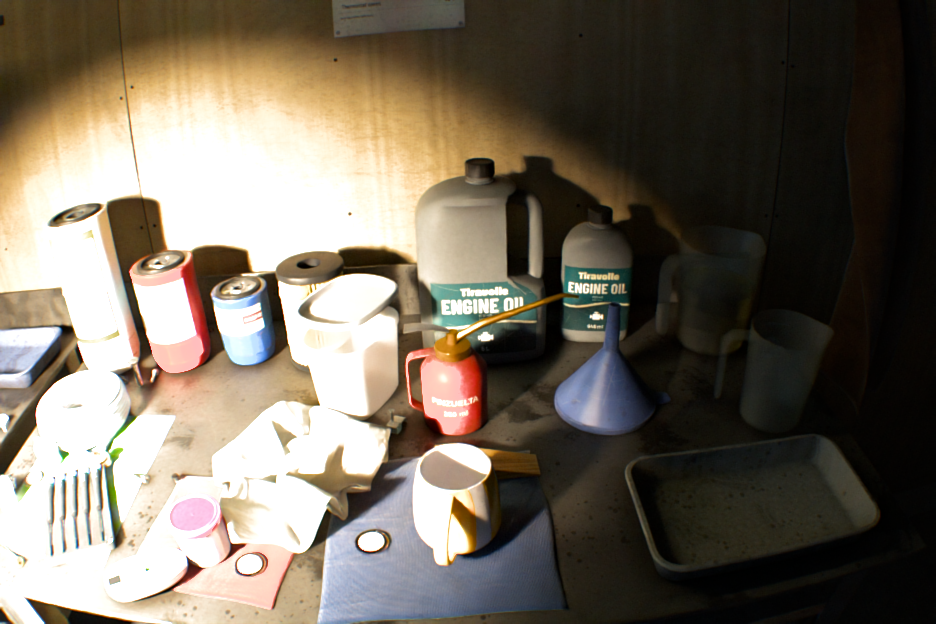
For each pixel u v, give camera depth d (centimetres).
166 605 58.0
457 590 62.3
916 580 143.7
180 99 98.1
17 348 107.4
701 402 90.3
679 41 98.3
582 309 103.7
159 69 95.0
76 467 76.1
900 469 154.7
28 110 94.7
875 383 119.9
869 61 95.8
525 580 63.2
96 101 96.1
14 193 102.3
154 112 98.7
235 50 95.1
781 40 97.8
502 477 77.6
